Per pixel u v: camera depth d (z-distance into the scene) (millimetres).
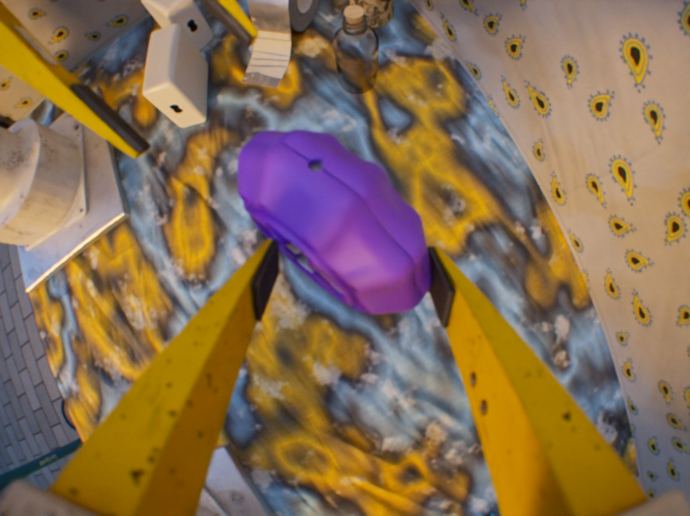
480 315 80
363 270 93
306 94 322
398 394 291
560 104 214
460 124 310
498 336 72
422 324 296
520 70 235
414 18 324
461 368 85
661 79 117
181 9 268
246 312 90
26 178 243
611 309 257
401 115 314
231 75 331
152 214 322
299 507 286
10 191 236
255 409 298
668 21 92
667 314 183
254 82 327
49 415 1062
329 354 299
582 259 279
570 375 281
